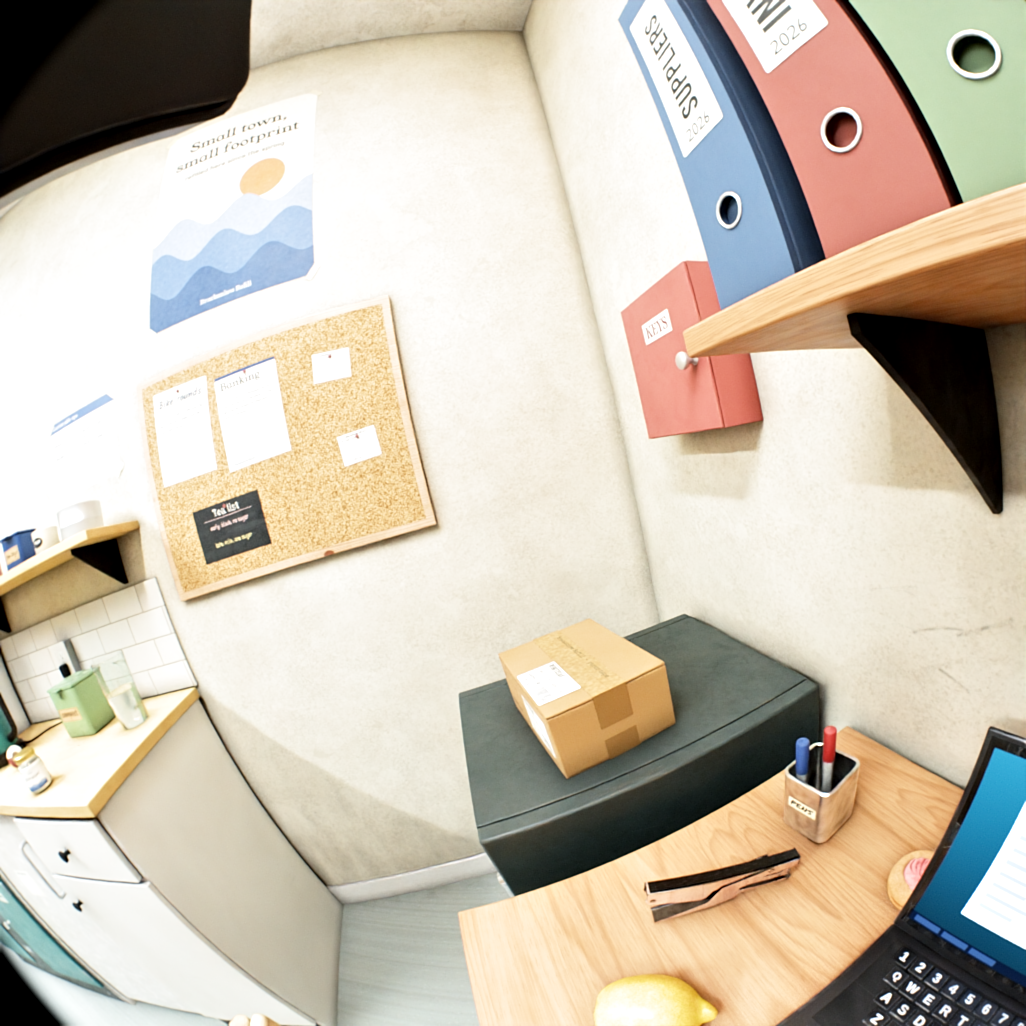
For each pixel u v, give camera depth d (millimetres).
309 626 873
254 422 763
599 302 990
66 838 222
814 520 562
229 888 511
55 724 477
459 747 1033
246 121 586
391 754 968
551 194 950
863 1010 158
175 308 643
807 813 376
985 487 276
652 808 499
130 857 302
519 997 252
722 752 527
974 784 212
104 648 626
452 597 993
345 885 923
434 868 1023
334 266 793
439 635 990
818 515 552
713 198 221
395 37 675
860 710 539
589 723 525
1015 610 298
